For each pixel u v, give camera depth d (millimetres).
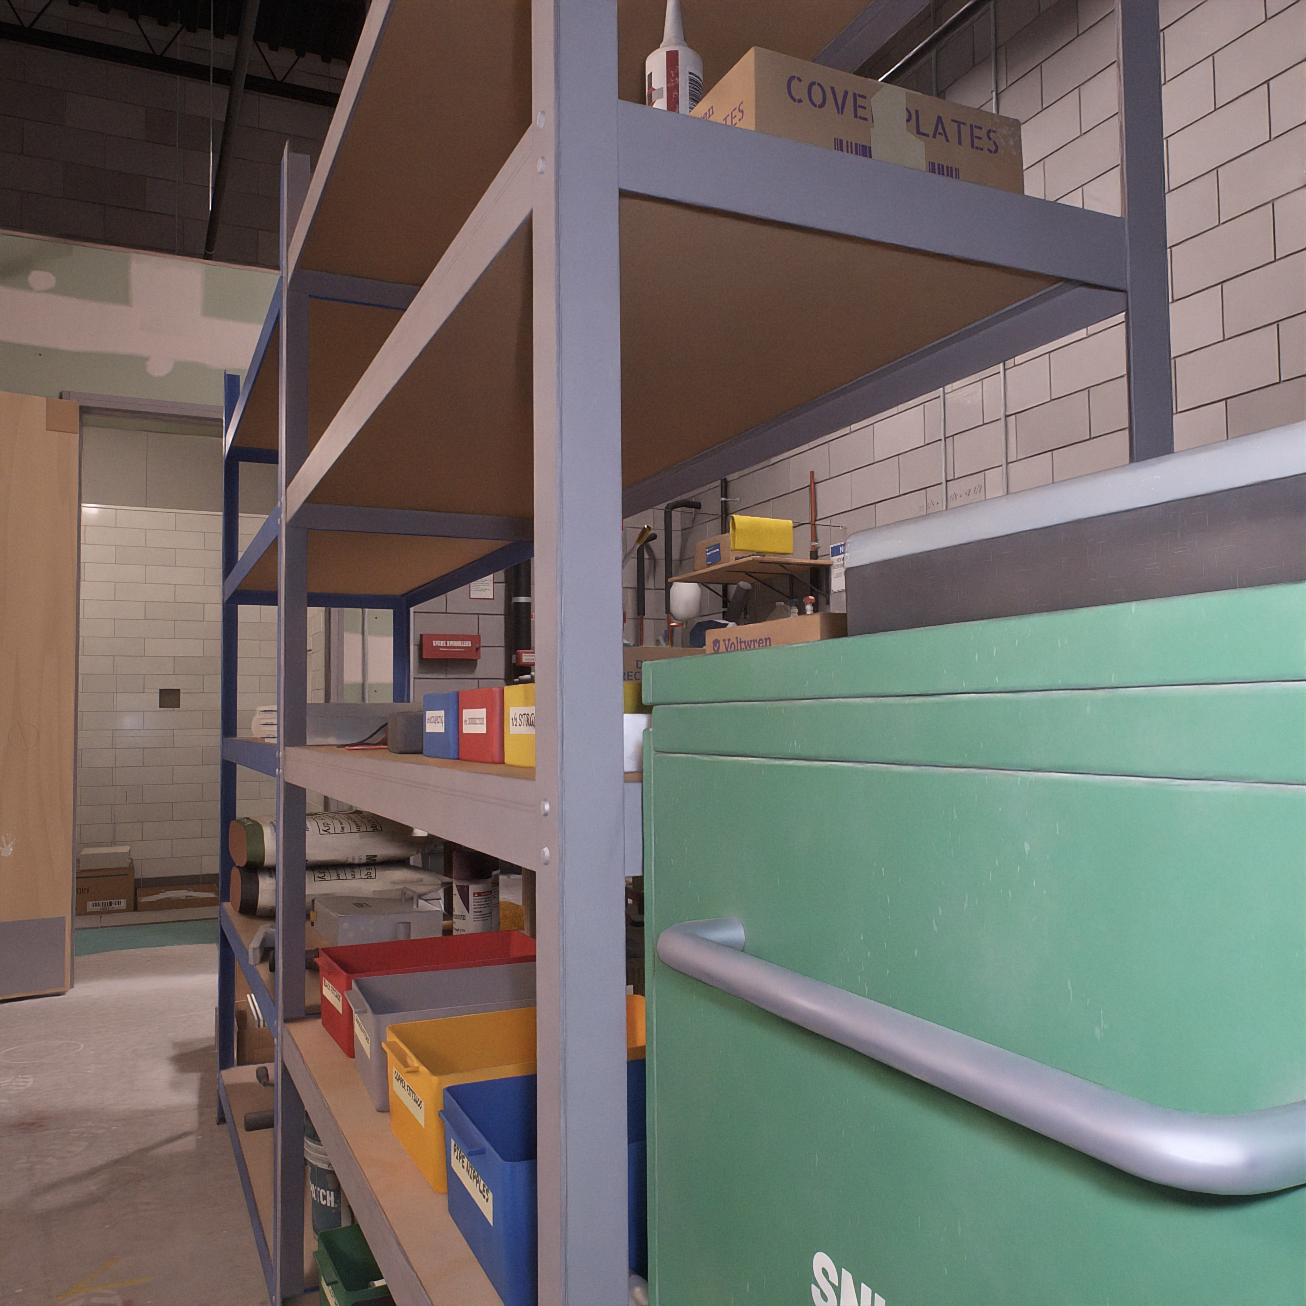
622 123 637
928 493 5371
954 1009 367
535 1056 1291
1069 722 324
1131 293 791
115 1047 3383
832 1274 428
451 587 2580
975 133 851
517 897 6173
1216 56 3965
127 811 6254
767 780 477
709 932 487
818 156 691
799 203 683
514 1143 1037
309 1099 1406
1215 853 280
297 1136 1680
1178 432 4091
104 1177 2412
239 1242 2103
